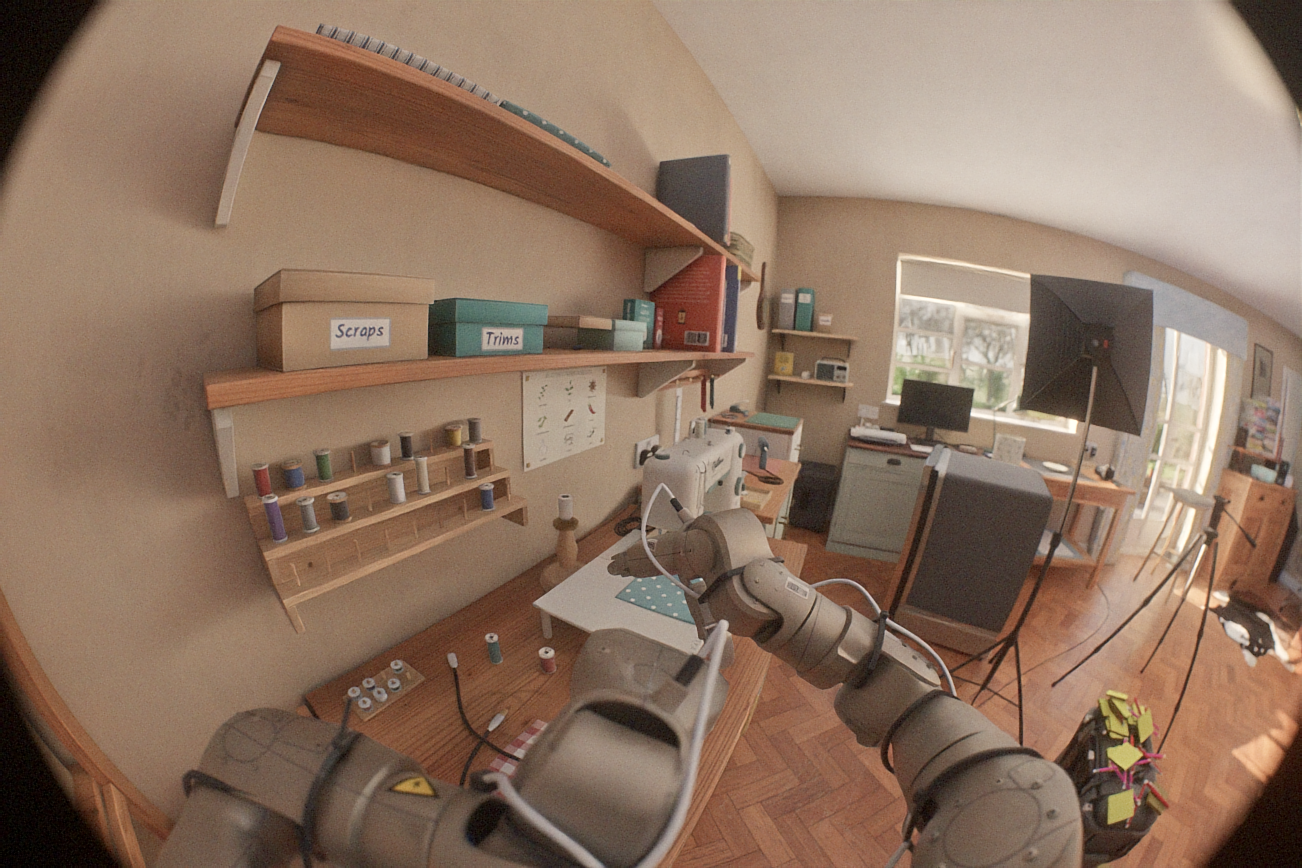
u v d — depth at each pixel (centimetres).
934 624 141.3
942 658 132.5
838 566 220.9
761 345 263.5
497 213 62.8
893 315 248.3
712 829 71.1
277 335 24.9
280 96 18.8
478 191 57.8
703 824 73.0
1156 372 140.6
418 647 53.2
